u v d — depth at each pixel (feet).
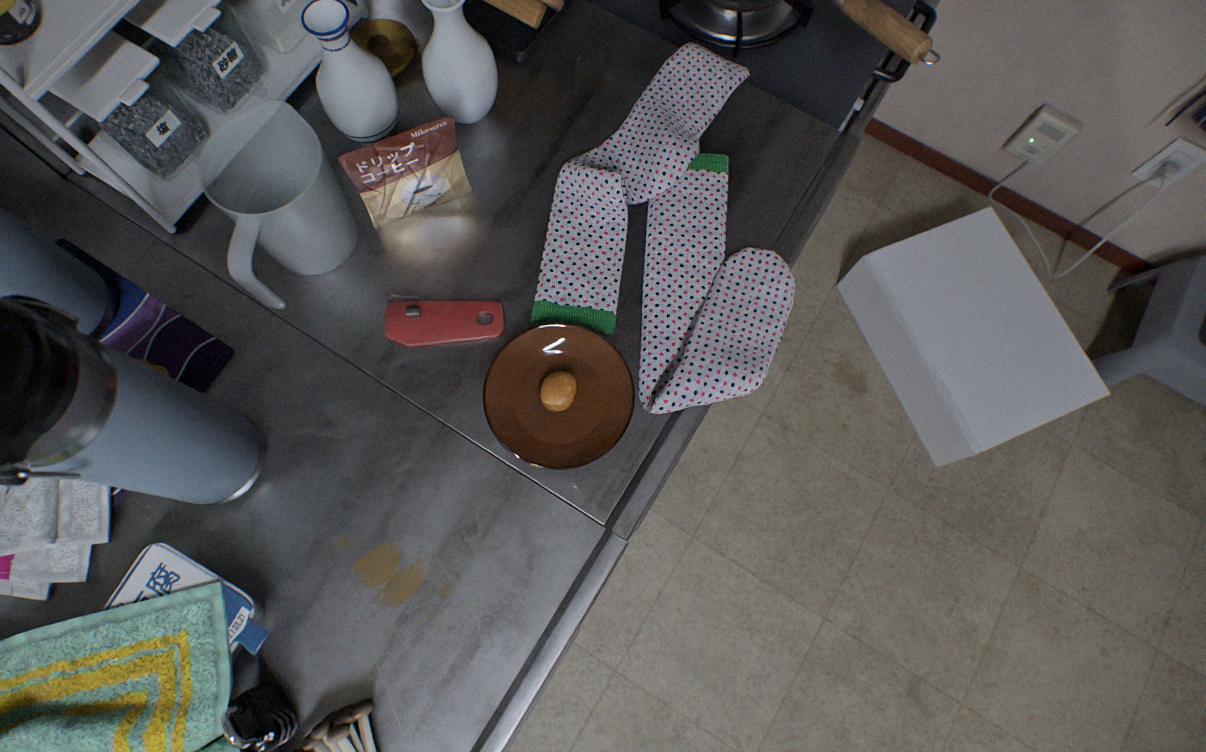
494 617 1.746
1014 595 4.459
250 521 1.805
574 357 1.922
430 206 2.065
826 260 5.133
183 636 1.563
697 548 4.521
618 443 1.879
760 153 2.149
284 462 1.851
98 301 1.863
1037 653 4.357
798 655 4.339
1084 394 4.344
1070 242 5.209
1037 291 4.546
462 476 1.848
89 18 1.524
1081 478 4.687
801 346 4.934
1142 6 3.654
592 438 1.848
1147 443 4.764
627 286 2.013
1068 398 4.335
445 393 1.913
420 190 1.957
